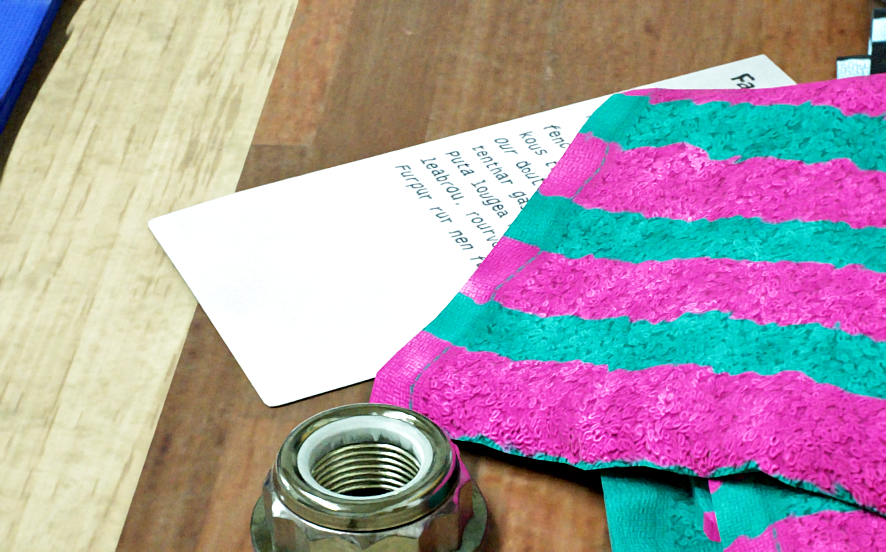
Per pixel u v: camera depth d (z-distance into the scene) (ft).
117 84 1.910
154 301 1.686
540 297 1.601
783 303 1.482
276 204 1.764
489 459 1.539
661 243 1.595
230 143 1.839
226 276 1.697
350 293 1.677
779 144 1.616
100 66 1.932
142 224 1.759
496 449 1.546
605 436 1.473
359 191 1.774
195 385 1.606
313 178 1.789
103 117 1.873
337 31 1.956
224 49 1.946
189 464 1.544
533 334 1.574
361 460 1.493
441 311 1.610
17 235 1.753
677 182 1.634
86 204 1.781
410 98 1.874
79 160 1.827
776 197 1.582
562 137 1.821
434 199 1.763
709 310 1.506
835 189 1.567
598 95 1.869
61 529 1.505
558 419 1.497
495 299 1.610
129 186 1.798
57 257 1.730
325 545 1.423
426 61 1.916
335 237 1.729
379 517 1.415
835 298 1.472
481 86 1.884
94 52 1.949
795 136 1.615
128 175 1.809
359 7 1.984
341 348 1.629
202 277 1.697
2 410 1.598
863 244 1.508
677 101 1.686
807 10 1.959
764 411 1.414
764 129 1.631
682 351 1.487
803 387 1.418
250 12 1.991
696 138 1.652
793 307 1.476
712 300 1.513
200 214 1.759
